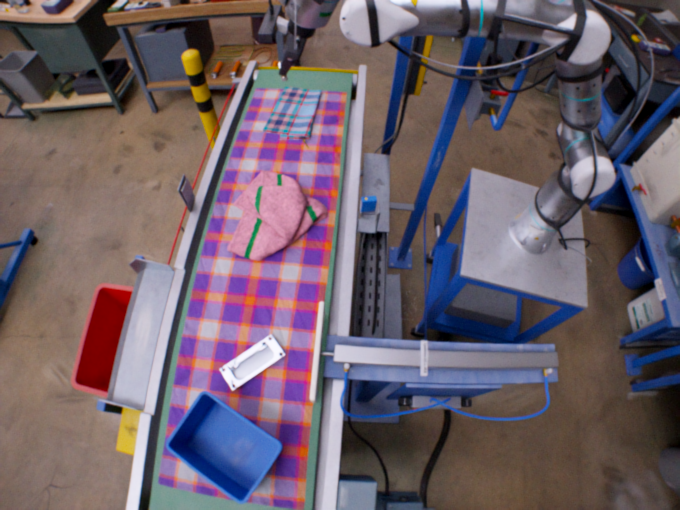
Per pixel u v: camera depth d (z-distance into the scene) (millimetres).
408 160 2204
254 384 811
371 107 2422
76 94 2261
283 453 742
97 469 1300
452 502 1337
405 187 2103
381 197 1417
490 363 782
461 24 525
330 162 1129
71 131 2282
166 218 1941
